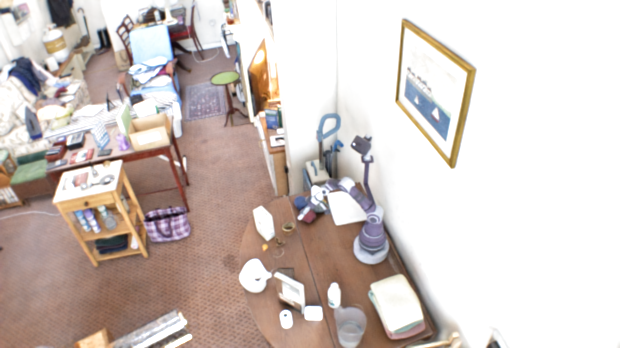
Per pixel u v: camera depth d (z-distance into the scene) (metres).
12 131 3.393
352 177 2.512
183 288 2.626
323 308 1.647
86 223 2.616
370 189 2.184
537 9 0.711
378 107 1.809
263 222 1.872
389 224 1.975
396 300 1.493
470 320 1.275
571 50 0.651
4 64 3.956
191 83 5.097
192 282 2.663
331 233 1.972
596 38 0.584
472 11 0.942
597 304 0.685
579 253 0.729
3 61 3.937
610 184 0.621
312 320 1.605
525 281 0.940
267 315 1.636
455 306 1.379
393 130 1.687
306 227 2.014
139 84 4.218
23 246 2.976
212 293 2.587
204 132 4.128
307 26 2.125
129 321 2.426
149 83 4.266
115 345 1.887
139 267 2.780
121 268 2.777
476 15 0.930
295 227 2.019
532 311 0.919
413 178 1.577
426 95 1.297
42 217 3.251
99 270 2.766
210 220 3.122
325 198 2.170
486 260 1.126
